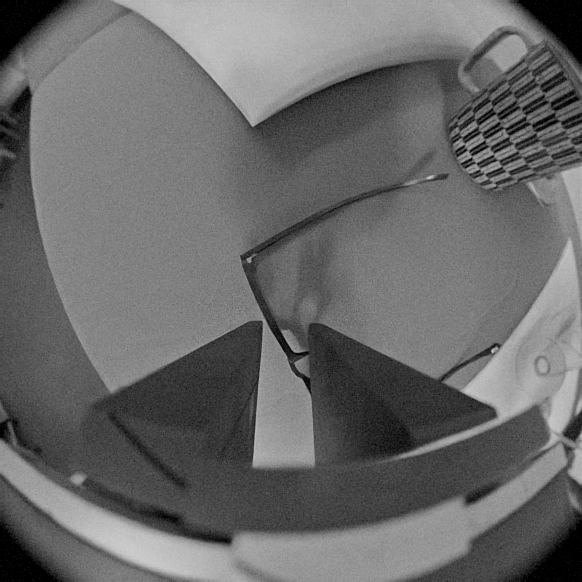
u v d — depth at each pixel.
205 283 0.130
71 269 0.123
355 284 0.135
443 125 0.127
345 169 0.128
